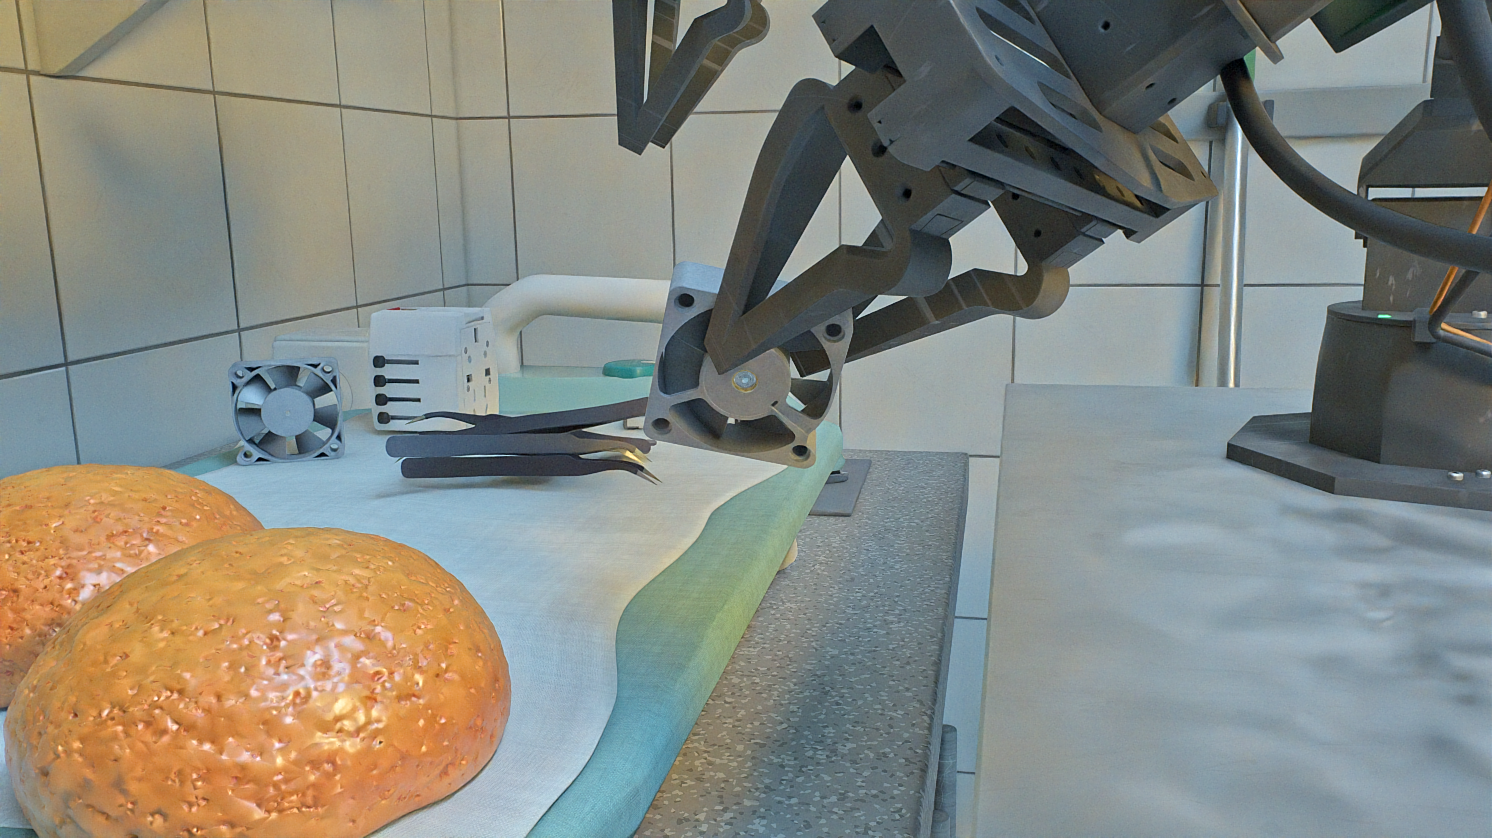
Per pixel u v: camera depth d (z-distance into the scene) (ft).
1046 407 2.752
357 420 2.347
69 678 0.834
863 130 0.878
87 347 2.951
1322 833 0.977
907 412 4.728
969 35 0.727
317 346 3.177
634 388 2.772
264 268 3.633
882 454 3.151
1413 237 0.702
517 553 1.502
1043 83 0.803
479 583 1.392
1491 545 1.707
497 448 1.783
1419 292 2.114
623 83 1.579
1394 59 4.172
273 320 3.682
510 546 1.531
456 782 0.898
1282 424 2.383
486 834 0.854
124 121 3.059
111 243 3.022
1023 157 0.866
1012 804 1.023
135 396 3.113
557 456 1.777
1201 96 4.279
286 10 3.722
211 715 0.801
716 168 4.698
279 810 0.804
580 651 1.182
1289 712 1.192
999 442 4.679
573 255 4.878
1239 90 0.883
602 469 1.766
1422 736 1.141
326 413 2.023
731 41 1.783
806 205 0.973
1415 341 1.981
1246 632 1.397
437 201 4.726
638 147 1.628
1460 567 1.616
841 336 1.073
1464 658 1.319
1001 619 1.446
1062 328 4.552
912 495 2.742
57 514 1.112
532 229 4.892
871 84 0.874
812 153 0.934
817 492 1.927
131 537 1.116
